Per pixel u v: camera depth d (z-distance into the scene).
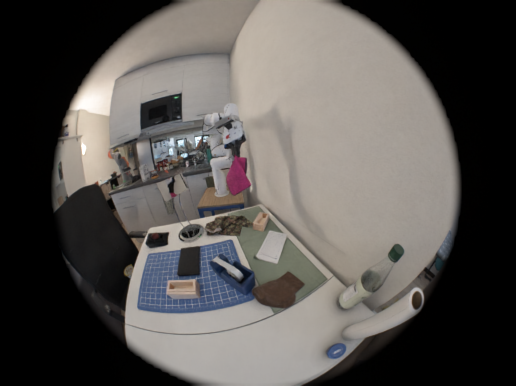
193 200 1.326
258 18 0.253
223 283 0.321
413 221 0.101
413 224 0.100
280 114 0.497
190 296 0.241
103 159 1.148
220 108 1.280
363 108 0.176
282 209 0.662
